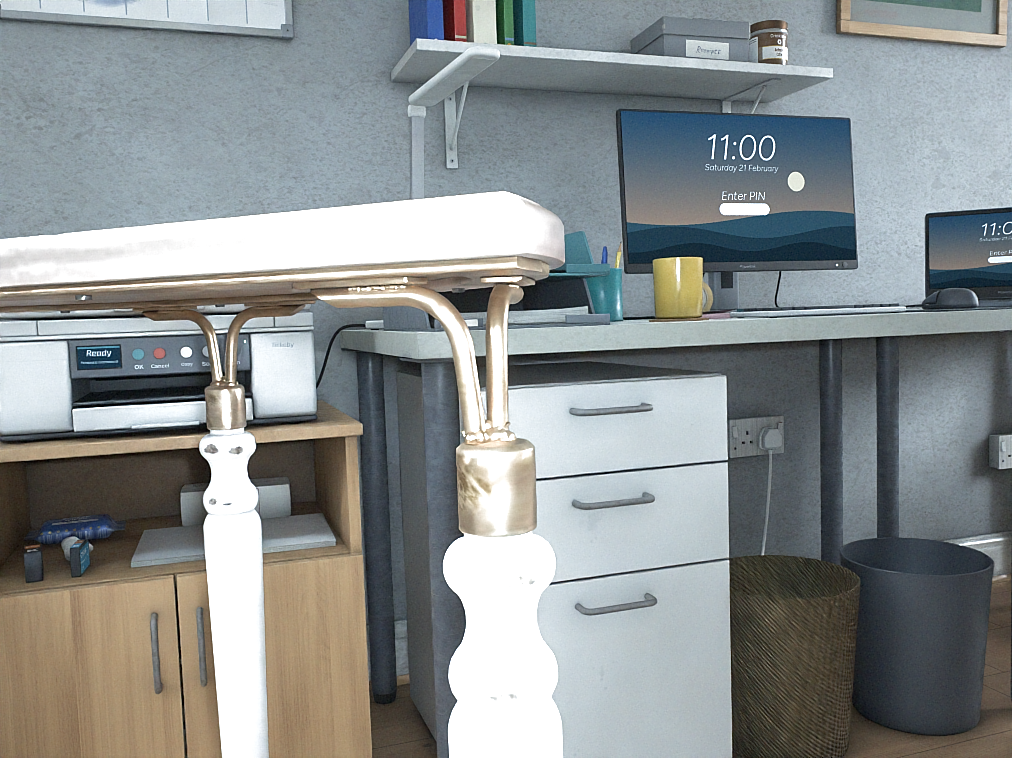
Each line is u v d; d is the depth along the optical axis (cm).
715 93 196.8
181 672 134.2
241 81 168.7
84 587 121.3
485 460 35.8
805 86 193.3
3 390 120.4
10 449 116.8
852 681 147.9
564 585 126.5
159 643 124.5
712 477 133.6
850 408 220.2
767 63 189.0
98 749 122.7
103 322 124.0
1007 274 197.0
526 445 36.6
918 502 229.0
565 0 189.3
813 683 142.0
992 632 200.6
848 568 160.8
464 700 36.6
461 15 164.6
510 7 167.7
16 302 69.1
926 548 172.2
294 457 172.1
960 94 225.8
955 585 149.6
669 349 202.4
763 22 188.5
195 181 167.0
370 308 179.3
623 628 130.1
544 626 125.8
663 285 140.1
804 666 141.5
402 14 178.0
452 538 121.0
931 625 150.8
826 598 140.4
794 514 216.5
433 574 121.9
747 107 205.5
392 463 182.7
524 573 35.6
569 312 125.1
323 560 131.5
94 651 121.8
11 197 157.2
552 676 37.0
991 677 176.7
